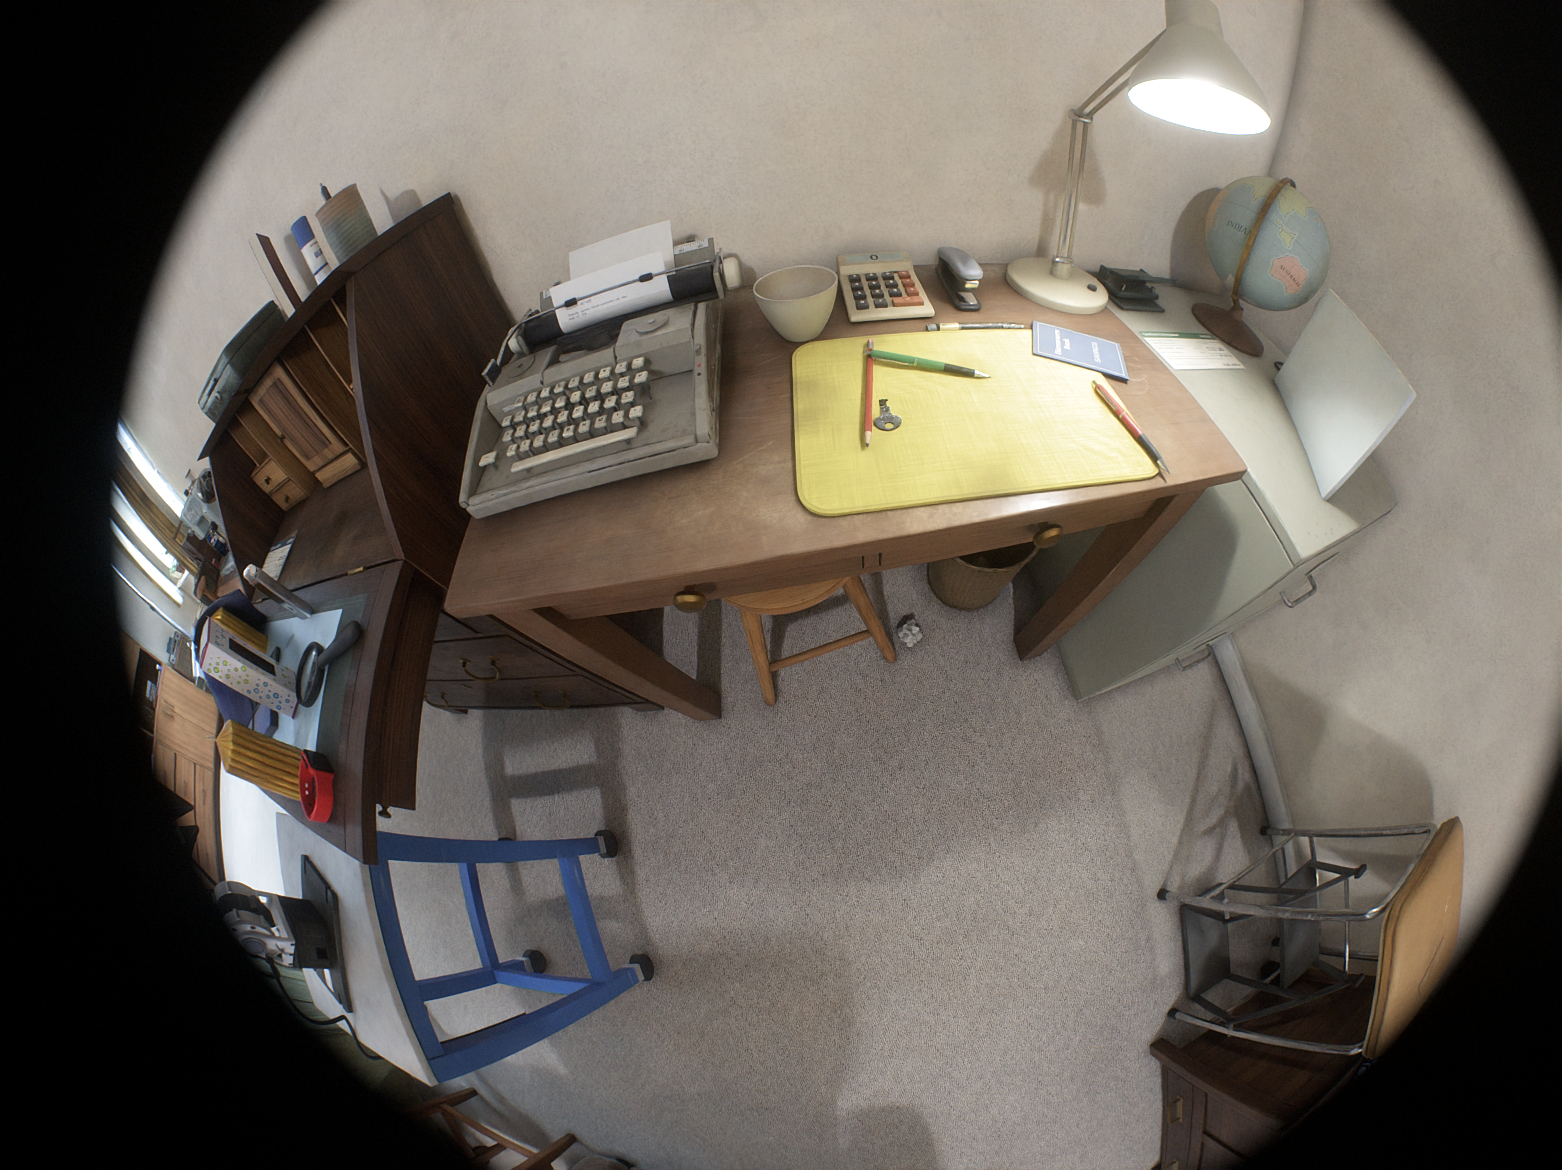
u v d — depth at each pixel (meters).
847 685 0.963
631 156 0.399
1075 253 0.633
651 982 0.537
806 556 0.329
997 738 0.873
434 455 0.366
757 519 0.344
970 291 0.543
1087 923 0.597
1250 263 0.412
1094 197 0.538
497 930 0.530
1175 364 0.497
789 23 0.293
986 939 0.612
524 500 0.349
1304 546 0.321
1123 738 0.837
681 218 0.498
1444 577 0.254
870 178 0.502
